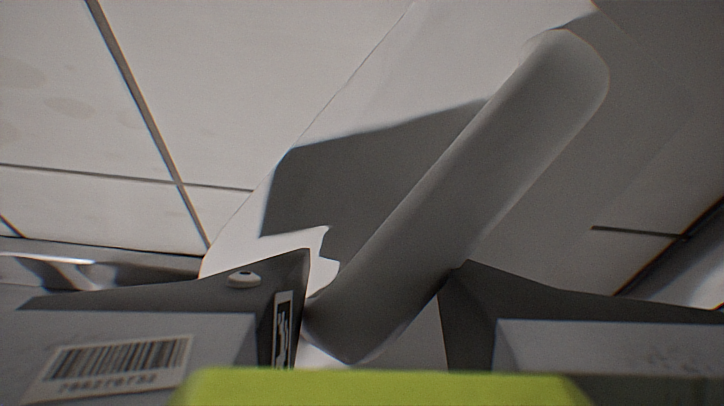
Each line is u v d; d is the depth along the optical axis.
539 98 0.100
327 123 0.133
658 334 0.064
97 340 0.060
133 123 0.245
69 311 0.067
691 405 0.057
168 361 0.056
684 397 0.057
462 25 0.132
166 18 0.191
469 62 0.133
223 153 0.256
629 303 0.078
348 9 0.179
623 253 0.294
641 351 0.060
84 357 0.057
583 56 0.102
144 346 0.059
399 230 0.101
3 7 0.195
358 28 0.185
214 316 0.066
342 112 0.133
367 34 0.186
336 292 0.103
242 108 0.227
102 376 0.054
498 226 0.136
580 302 0.077
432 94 0.133
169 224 0.325
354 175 0.134
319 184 0.134
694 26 0.170
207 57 0.204
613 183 0.136
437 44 0.132
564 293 0.083
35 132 0.259
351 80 0.133
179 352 0.058
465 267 0.105
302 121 0.230
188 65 0.209
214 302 0.074
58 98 0.235
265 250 0.135
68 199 0.313
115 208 0.316
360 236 0.135
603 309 0.074
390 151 0.134
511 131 0.100
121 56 0.211
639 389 0.057
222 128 0.240
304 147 0.133
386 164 0.134
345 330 0.103
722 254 0.259
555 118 0.100
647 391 0.057
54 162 0.280
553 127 0.100
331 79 0.207
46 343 0.060
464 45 0.133
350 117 0.133
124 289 0.080
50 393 0.051
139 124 0.245
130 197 0.303
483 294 0.081
